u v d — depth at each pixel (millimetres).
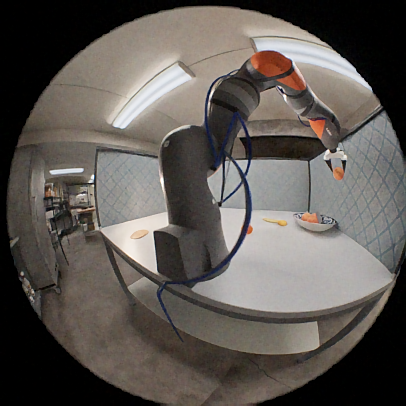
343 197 412
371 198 149
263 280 258
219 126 281
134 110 802
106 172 659
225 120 256
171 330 573
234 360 289
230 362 275
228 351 382
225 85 189
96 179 577
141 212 1019
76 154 982
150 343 389
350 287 88
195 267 272
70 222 2158
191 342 475
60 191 1145
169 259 259
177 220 292
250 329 446
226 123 262
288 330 336
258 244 481
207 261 301
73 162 1183
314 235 473
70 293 413
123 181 817
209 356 345
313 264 260
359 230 235
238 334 423
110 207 723
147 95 639
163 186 285
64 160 899
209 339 403
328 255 270
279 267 300
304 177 1032
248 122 1309
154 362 216
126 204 864
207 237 298
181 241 241
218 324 525
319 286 164
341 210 436
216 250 309
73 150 827
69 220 2022
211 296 224
